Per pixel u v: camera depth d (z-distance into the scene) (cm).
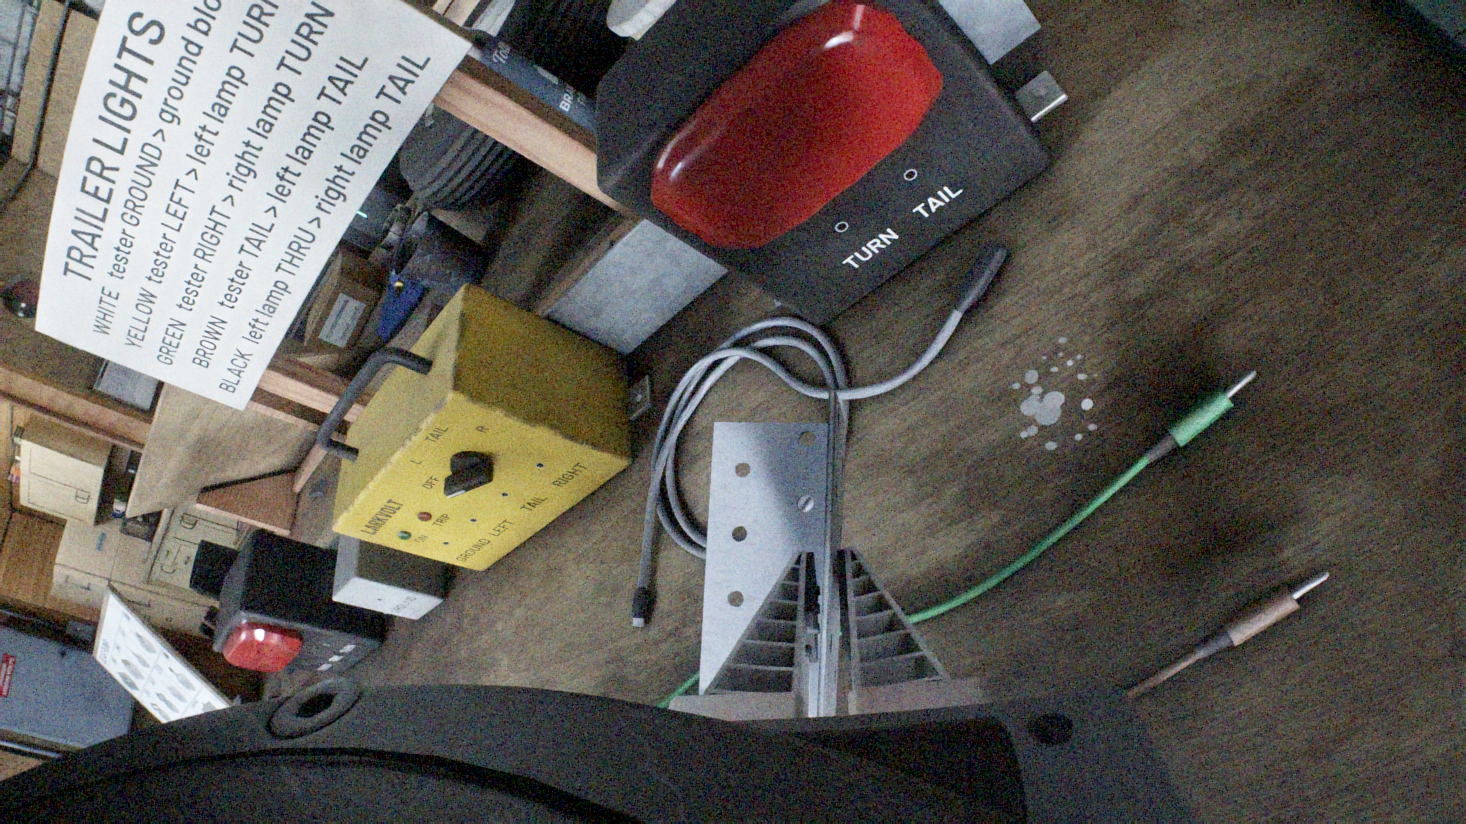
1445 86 20.5
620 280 47.0
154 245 42.7
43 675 193.7
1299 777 18.2
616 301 48.5
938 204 33.8
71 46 234.7
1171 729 21.7
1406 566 18.1
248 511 109.1
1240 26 27.7
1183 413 24.4
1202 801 20.0
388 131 40.7
